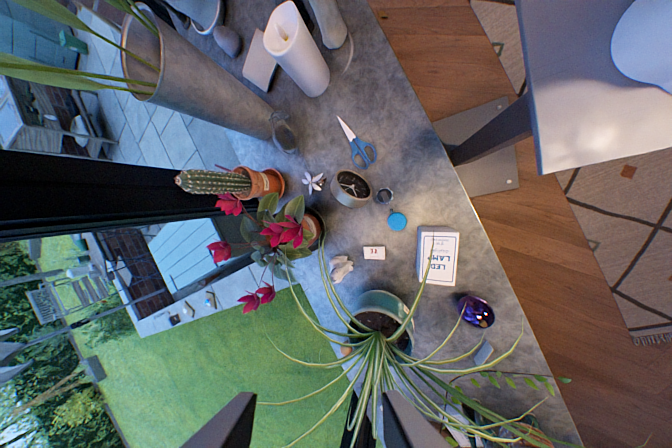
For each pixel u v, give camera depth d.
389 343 0.272
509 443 0.258
